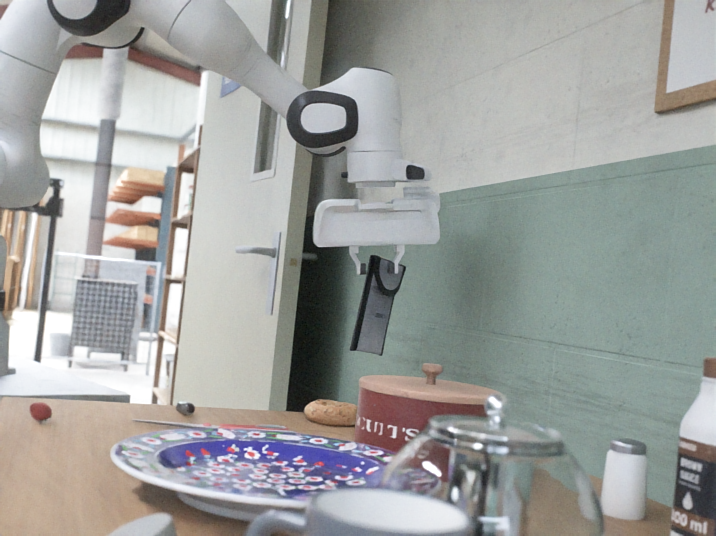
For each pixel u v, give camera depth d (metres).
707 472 0.723
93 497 0.722
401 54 1.883
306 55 1.984
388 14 1.992
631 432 1.015
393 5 1.966
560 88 1.246
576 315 1.147
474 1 1.556
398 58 1.898
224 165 2.508
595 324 1.105
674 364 0.958
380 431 0.958
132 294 7.551
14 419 1.030
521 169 1.329
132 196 13.761
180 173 6.025
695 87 0.959
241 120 2.398
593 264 1.123
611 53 1.135
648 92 1.053
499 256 1.365
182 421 1.136
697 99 0.954
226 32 1.304
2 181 1.364
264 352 2.023
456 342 1.477
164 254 12.048
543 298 1.229
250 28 2.413
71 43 1.361
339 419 1.223
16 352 8.340
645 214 1.033
